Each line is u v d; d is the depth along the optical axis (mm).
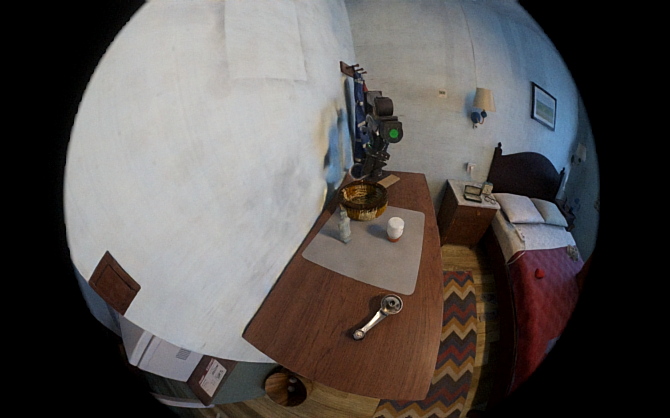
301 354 222
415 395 87
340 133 801
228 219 267
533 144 524
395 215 575
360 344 235
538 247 355
